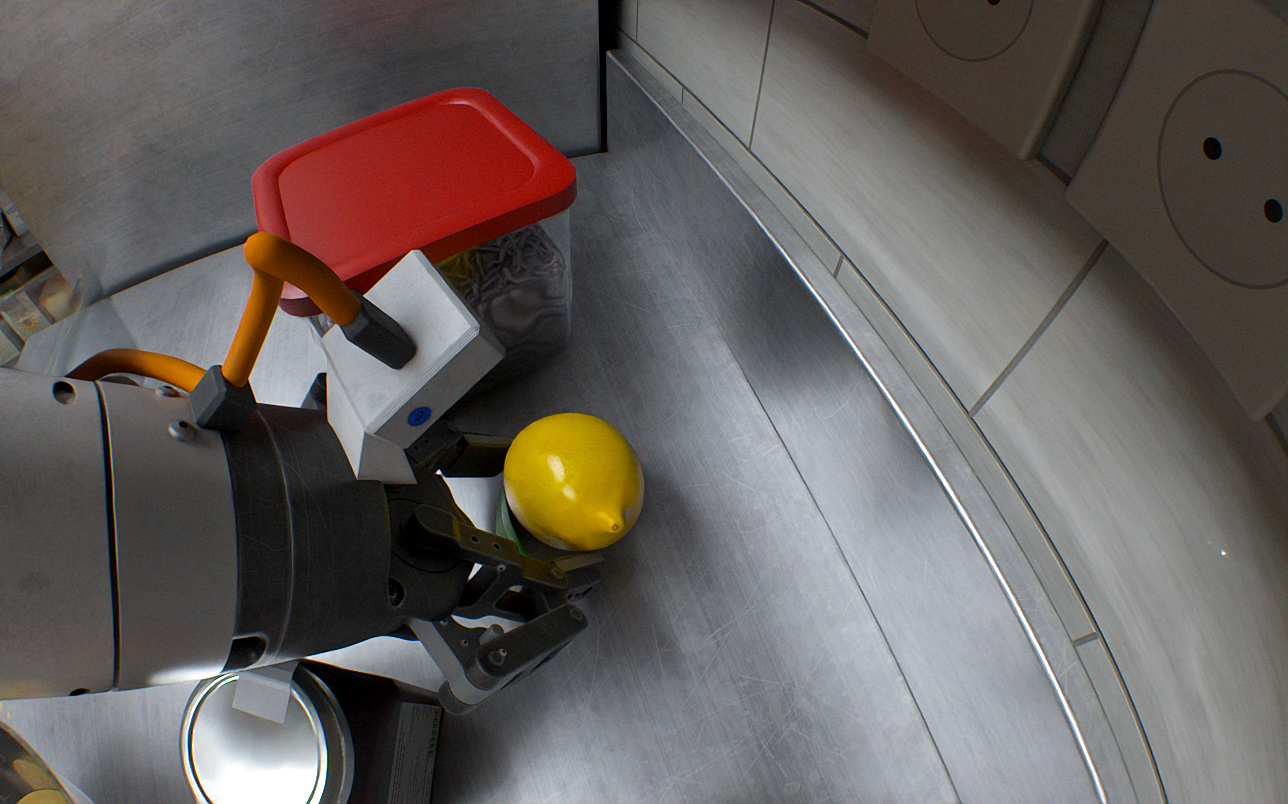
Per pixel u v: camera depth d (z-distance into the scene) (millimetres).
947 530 182
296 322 357
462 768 205
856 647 238
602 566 263
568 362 337
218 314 364
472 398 320
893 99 184
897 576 220
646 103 356
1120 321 121
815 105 231
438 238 218
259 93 335
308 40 320
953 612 186
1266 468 78
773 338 283
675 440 305
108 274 380
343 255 215
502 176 247
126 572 74
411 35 350
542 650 162
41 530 60
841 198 237
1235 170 67
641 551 268
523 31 379
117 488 77
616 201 435
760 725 219
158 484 85
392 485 176
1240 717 77
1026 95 119
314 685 139
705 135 314
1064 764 128
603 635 243
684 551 268
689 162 319
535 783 203
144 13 239
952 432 207
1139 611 125
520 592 204
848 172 226
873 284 234
